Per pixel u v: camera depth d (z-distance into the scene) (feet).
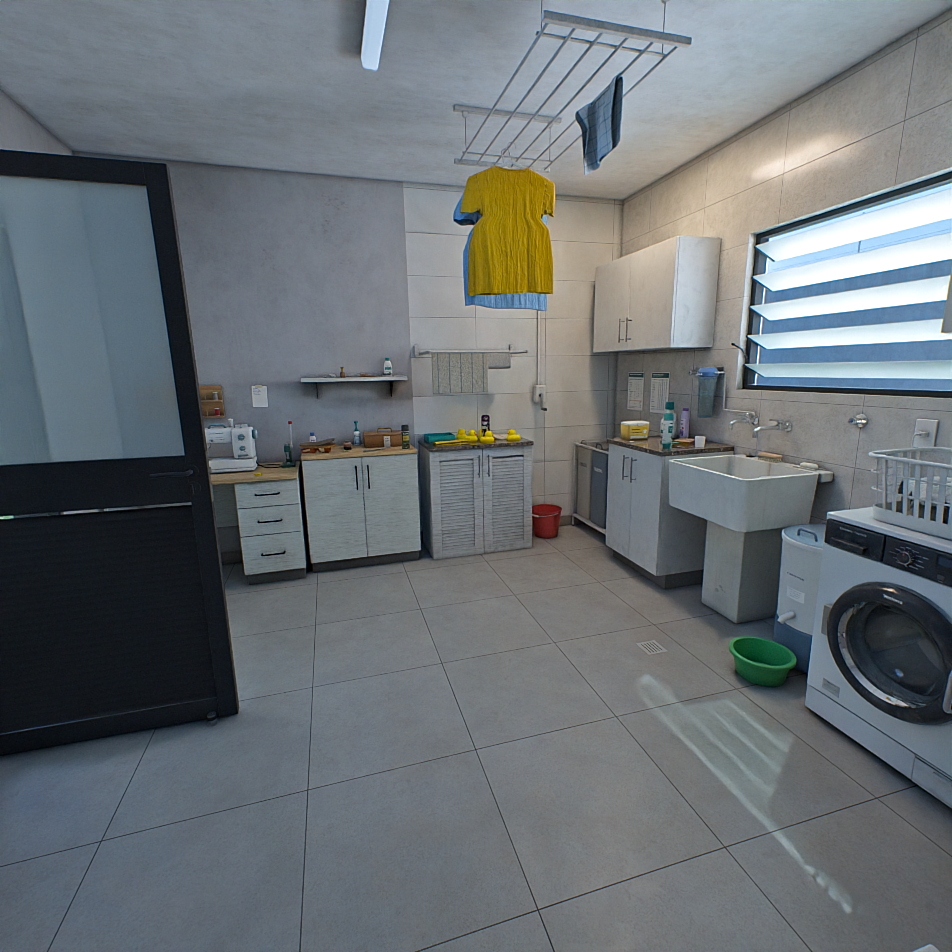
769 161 9.302
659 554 10.504
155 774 6.057
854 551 5.997
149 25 6.622
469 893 4.620
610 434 14.983
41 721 6.466
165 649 6.673
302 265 11.815
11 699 6.330
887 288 7.607
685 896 4.571
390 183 12.026
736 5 6.430
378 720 6.877
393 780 5.879
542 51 7.240
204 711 6.908
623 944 4.207
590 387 14.510
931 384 23.534
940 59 6.766
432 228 12.481
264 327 11.829
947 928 4.322
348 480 11.579
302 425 12.469
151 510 6.337
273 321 11.859
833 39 7.164
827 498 8.677
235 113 8.838
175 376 6.062
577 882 4.701
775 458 9.390
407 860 4.934
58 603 6.240
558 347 14.004
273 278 11.695
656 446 10.676
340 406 12.641
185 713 6.849
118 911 4.553
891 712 5.691
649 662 8.101
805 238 8.896
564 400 14.354
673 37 5.840
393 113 8.892
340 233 11.918
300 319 12.015
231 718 6.985
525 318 13.580
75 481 6.010
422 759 6.182
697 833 5.169
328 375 12.425
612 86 6.635
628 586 10.878
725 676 7.716
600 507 13.563
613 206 13.701
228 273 11.423
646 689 7.433
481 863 4.891
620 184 12.558
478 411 13.689
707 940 4.231
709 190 10.734
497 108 8.780
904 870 4.796
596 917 4.408
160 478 6.229
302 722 6.872
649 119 9.290
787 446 9.350
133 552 6.341
